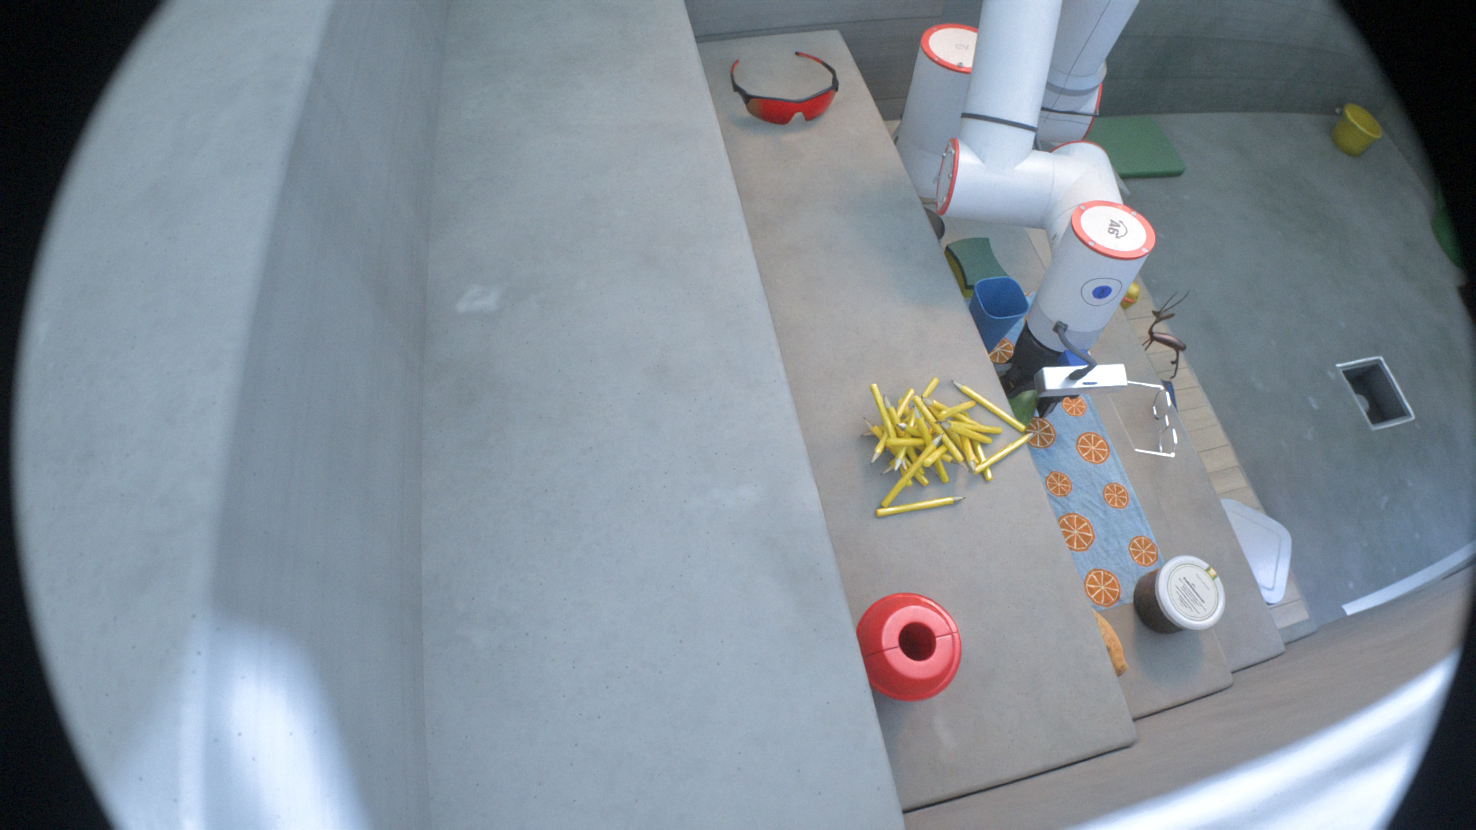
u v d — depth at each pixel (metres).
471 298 0.475
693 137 0.552
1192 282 1.648
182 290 0.256
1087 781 0.423
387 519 0.354
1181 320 1.591
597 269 0.488
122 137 0.307
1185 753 0.411
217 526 0.215
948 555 0.581
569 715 0.354
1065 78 0.789
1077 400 0.858
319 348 0.309
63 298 0.256
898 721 0.520
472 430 0.428
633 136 0.552
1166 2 1.573
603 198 0.519
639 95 0.576
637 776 0.341
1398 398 1.516
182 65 0.334
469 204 0.516
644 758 0.345
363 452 0.339
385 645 0.324
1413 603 0.843
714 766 0.344
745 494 0.411
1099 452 0.826
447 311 0.470
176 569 0.203
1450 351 1.589
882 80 1.024
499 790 0.336
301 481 0.275
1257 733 0.391
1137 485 0.807
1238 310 1.612
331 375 0.317
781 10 0.884
